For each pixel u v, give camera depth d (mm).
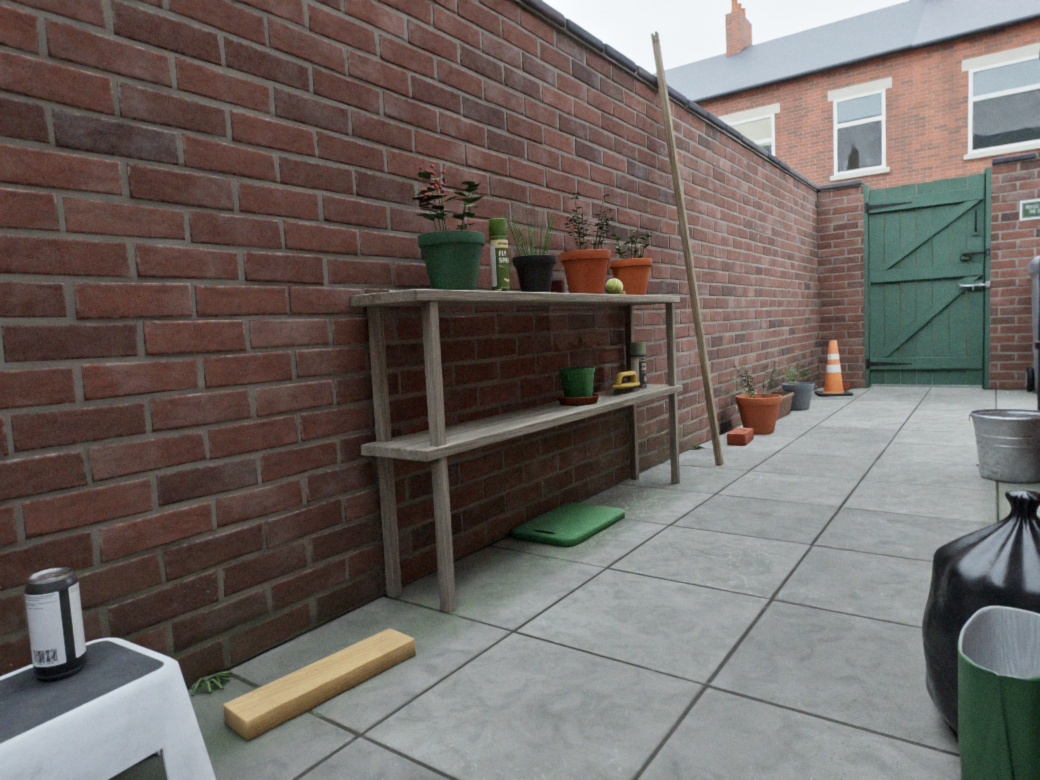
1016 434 2544
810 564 1852
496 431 1806
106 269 1223
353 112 1687
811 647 1392
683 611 1593
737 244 4212
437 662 1406
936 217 5579
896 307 5814
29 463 1126
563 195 2512
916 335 5749
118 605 1243
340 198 1656
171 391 1323
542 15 2368
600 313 2756
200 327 1366
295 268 1551
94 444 1210
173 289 1321
